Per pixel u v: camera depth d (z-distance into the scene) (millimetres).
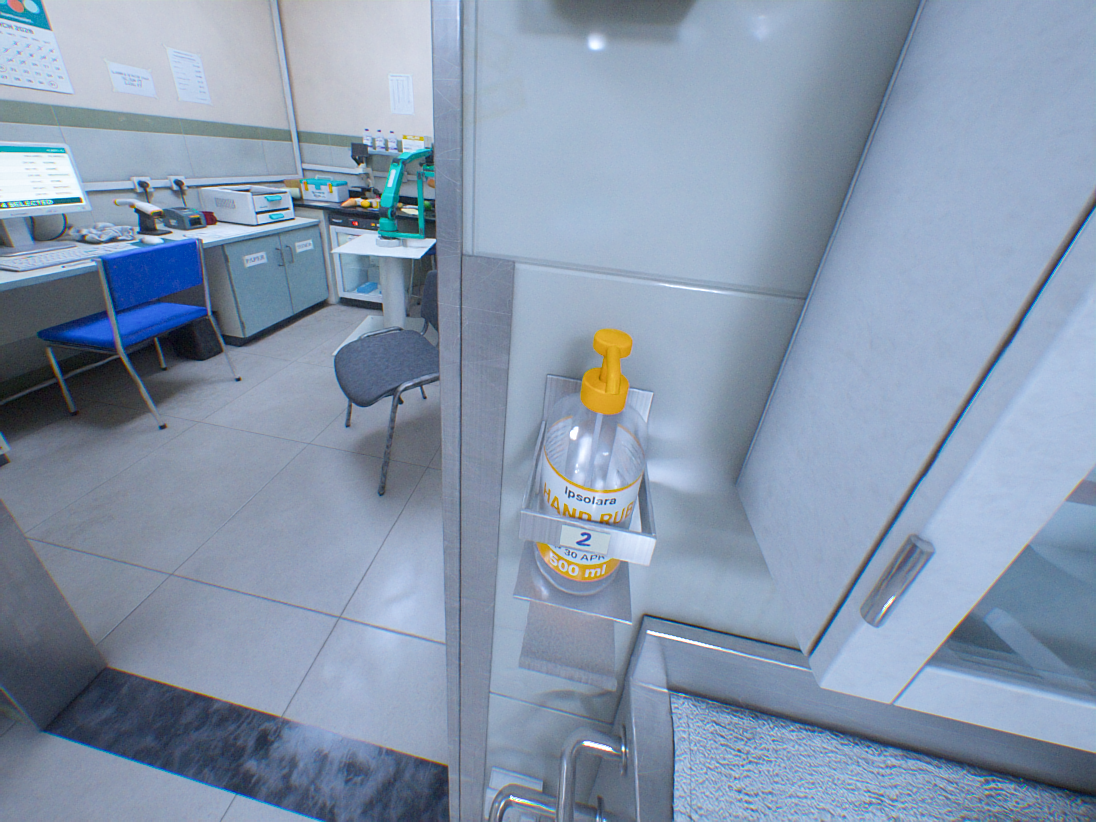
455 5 211
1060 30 122
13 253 1629
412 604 1169
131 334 1651
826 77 199
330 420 1896
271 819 781
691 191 230
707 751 350
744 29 197
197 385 2058
